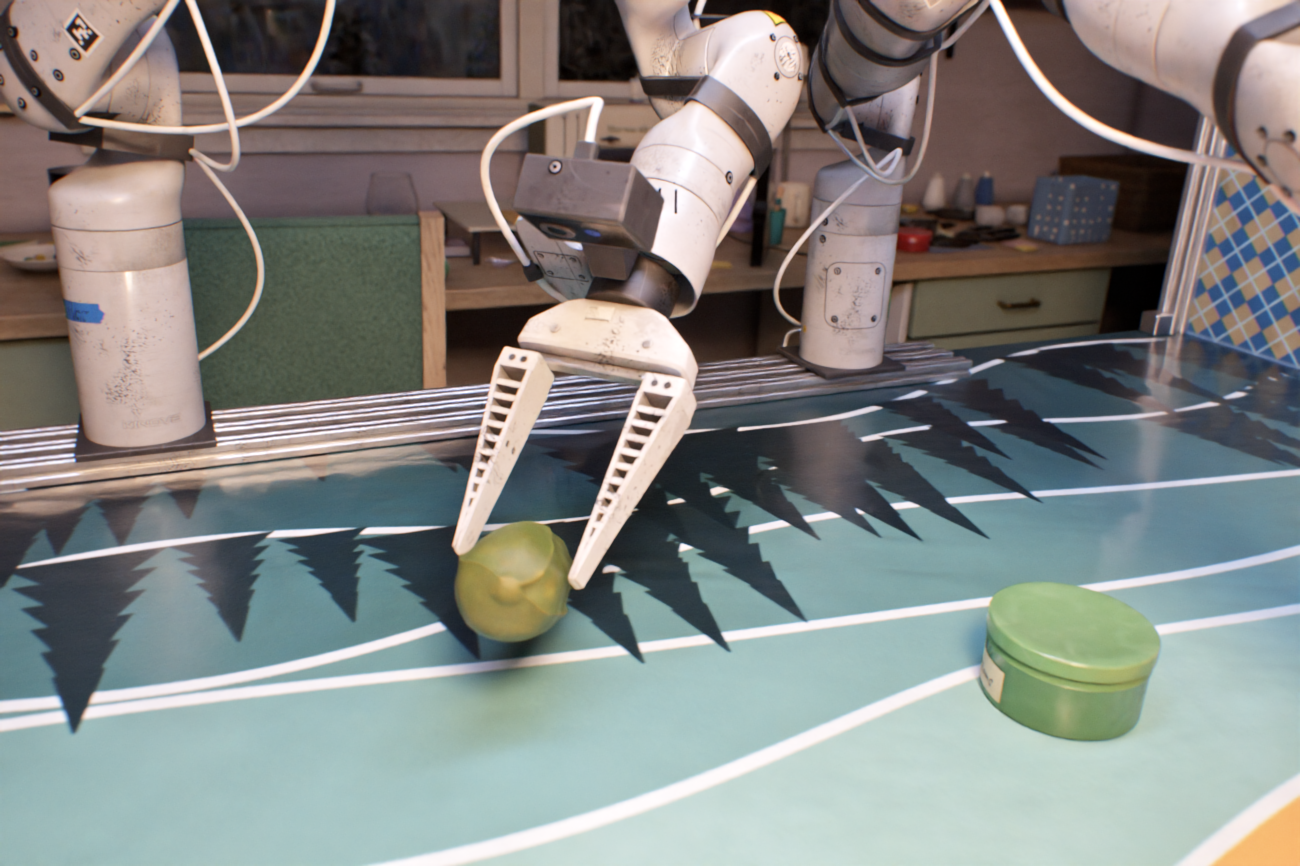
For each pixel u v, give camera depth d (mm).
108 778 531
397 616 684
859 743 585
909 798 545
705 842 509
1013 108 3064
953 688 638
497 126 2433
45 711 578
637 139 2185
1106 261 2487
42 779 529
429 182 2450
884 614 715
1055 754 584
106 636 648
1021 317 2466
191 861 483
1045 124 3132
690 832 515
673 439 596
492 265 2057
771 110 681
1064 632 607
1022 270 2389
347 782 537
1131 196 2714
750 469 936
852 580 757
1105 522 867
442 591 716
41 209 2148
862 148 965
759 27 671
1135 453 1015
